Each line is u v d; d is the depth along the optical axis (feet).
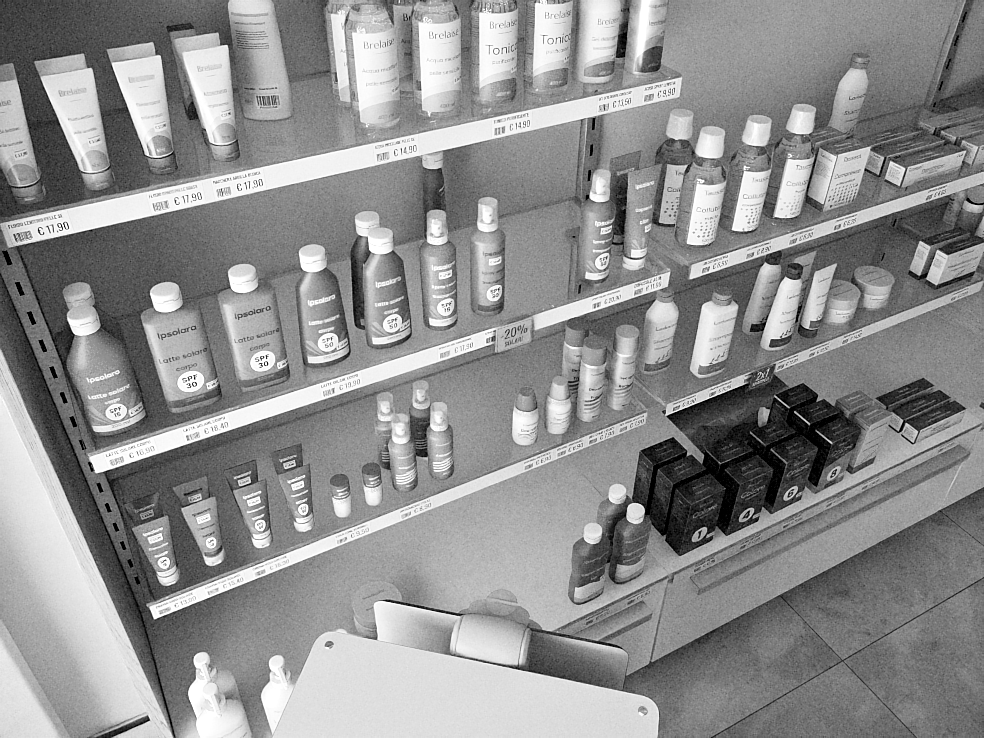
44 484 3.433
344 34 3.450
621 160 4.469
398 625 3.967
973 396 7.157
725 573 5.921
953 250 6.230
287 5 3.871
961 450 6.876
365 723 3.329
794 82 5.718
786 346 5.806
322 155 3.441
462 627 3.606
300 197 4.433
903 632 6.994
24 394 3.263
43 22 3.450
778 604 7.191
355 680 3.470
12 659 4.826
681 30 5.023
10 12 3.378
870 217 5.305
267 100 3.602
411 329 4.165
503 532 5.989
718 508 5.729
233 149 3.343
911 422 6.689
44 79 2.918
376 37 3.362
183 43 3.228
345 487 4.498
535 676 3.491
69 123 3.011
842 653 6.839
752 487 5.757
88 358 3.381
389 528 6.007
